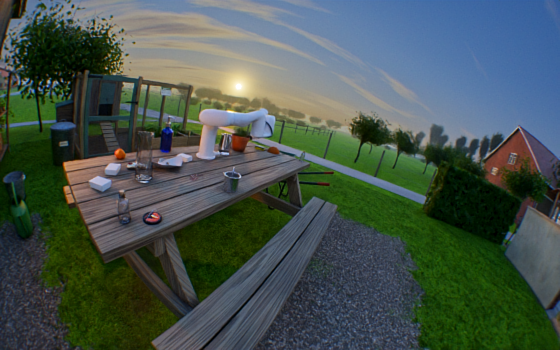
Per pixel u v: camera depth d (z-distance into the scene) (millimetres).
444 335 828
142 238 440
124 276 890
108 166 665
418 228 2774
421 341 823
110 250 347
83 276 708
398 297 1281
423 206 3837
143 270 643
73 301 524
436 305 1162
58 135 1449
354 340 886
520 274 1440
